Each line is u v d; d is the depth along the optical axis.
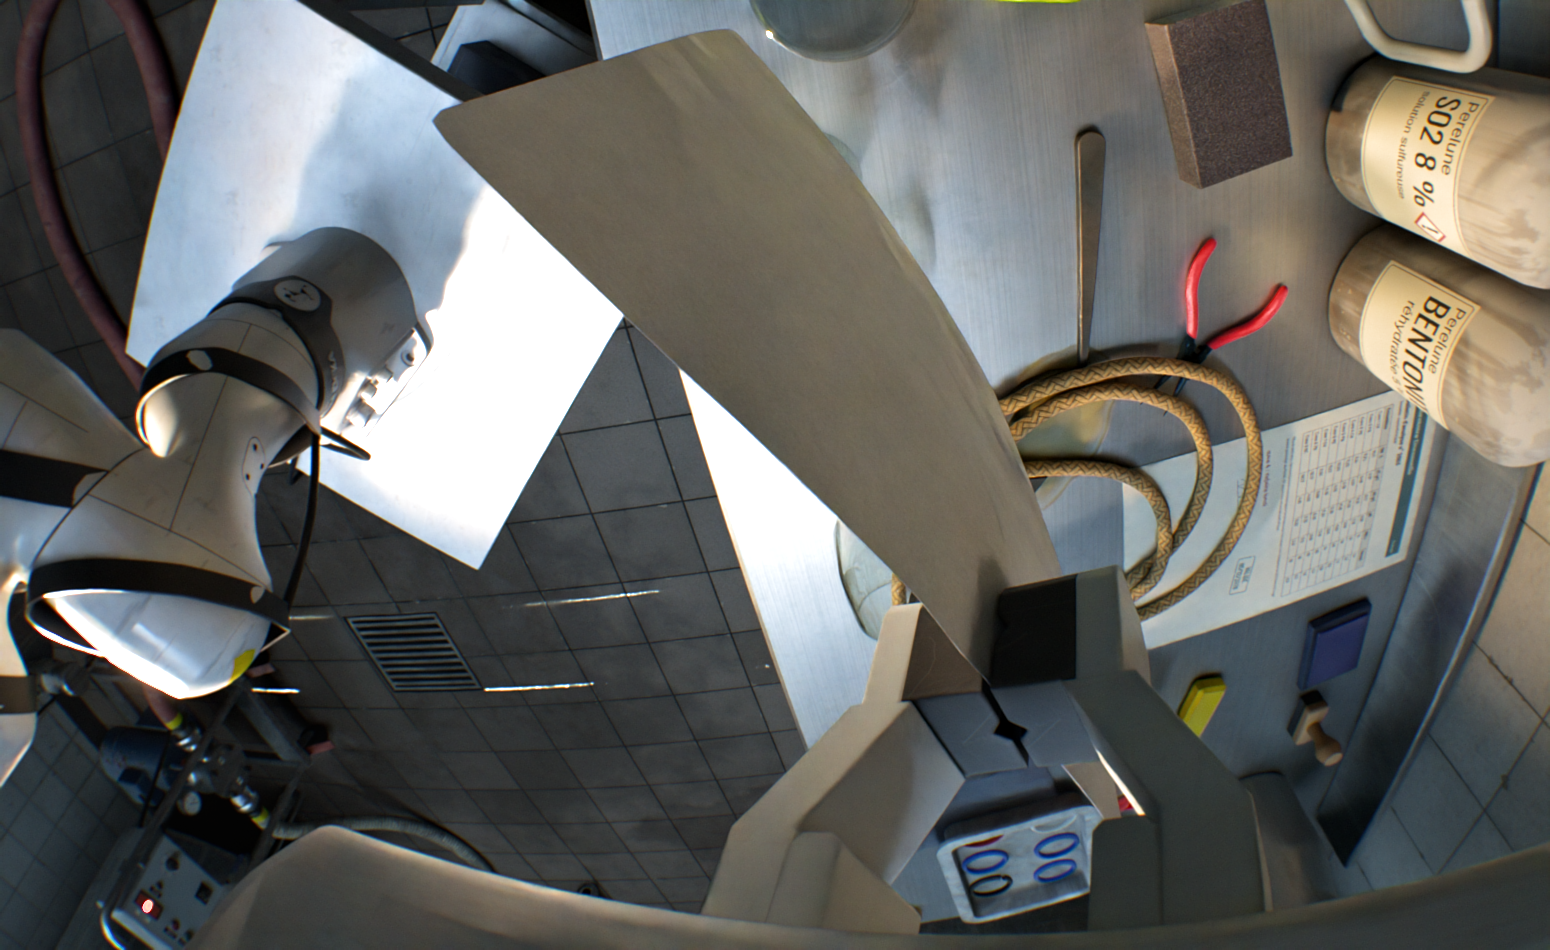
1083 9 0.404
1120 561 0.553
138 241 1.257
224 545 0.336
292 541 1.549
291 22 0.525
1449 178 0.330
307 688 1.745
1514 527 0.474
